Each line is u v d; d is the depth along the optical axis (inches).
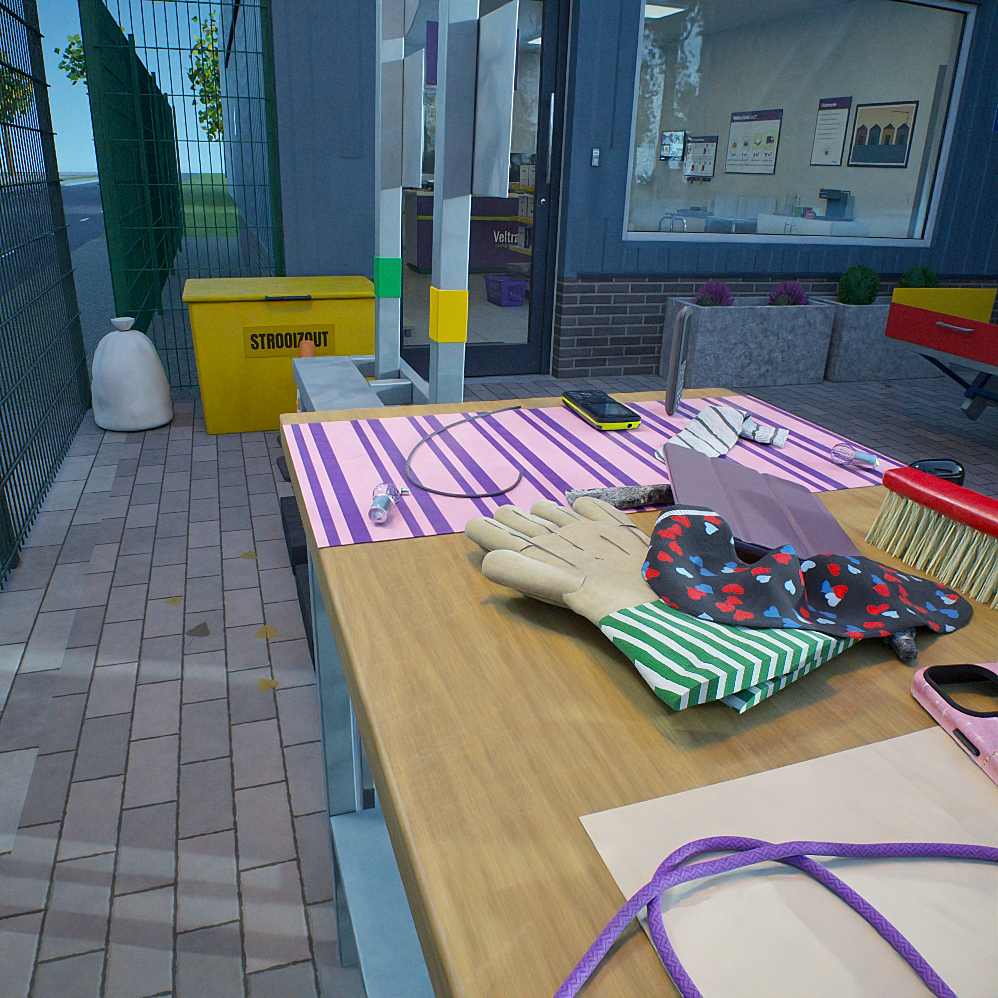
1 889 51.54
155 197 289.85
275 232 157.91
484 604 20.72
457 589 21.41
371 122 153.16
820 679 18.00
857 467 31.50
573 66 162.68
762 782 14.79
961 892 12.44
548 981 10.98
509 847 13.24
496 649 18.79
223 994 45.67
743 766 15.24
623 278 182.76
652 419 36.74
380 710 16.52
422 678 17.62
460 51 36.58
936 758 15.48
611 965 11.23
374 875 39.14
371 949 35.28
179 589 90.06
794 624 17.59
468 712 16.56
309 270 159.85
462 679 17.63
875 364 196.18
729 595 18.72
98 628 81.87
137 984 45.92
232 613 85.67
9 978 45.67
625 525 22.34
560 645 19.03
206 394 138.32
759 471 30.68
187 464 127.40
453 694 17.12
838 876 12.72
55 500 112.32
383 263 54.84
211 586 90.97
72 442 135.72
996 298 221.73
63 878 52.71
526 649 18.83
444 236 39.64
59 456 119.75
